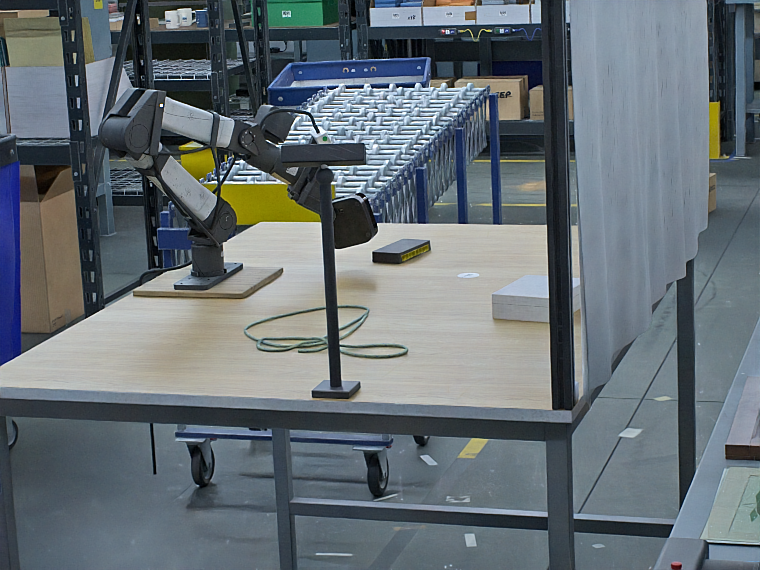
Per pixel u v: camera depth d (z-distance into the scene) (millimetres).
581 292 2729
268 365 3066
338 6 10494
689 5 3676
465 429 2809
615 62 2902
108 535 4840
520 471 5183
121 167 10733
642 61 3151
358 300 3483
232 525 4870
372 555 4615
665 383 5955
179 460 5420
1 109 6756
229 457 5426
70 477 5316
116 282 7776
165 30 10901
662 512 4815
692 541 1611
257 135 3645
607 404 5762
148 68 7006
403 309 3398
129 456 5479
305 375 2997
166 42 10836
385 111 5859
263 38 9080
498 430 2794
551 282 2708
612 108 2908
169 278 3689
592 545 4610
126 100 3516
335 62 8454
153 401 2941
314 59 13640
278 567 4566
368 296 3511
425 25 10381
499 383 2900
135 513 4995
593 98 2739
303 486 5145
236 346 3196
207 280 3609
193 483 5214
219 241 3626
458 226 4123
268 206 4868
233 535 4797
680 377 4033
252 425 2911
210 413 2928
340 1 10526
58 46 6645
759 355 2853
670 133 3429
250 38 10684
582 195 2735
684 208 3637
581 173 2722
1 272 5360
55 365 3129
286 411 2889
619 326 3052
